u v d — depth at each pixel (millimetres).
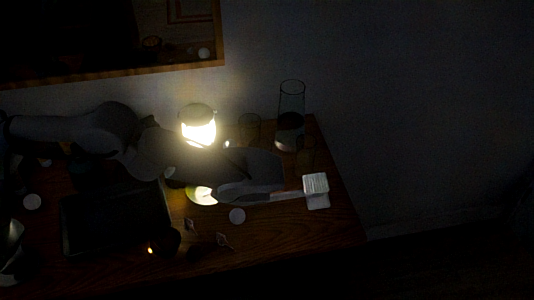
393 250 2147
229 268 1113
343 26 1296
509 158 1952
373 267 2083
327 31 1296
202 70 1298
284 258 1137
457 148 1823
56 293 1044
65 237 1117
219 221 1185
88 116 685
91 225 1169
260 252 1121
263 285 1180
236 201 819
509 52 1509
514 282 2040
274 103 1445
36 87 1226
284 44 1295
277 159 823
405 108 1593
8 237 984
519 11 1395
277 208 1215
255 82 1369
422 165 1855
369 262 2101
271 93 1413
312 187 1168
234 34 1238
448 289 2013
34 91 1233
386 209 2036
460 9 1342
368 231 2112
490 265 2098
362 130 1627
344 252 1217
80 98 1280
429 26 1362
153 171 707
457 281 2041
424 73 1494
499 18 1398
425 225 2182
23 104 1255
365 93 1500
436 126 1699
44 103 1267
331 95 1474
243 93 1389
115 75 1226
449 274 2064
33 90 1231
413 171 1872
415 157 1807
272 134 1416
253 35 1253
